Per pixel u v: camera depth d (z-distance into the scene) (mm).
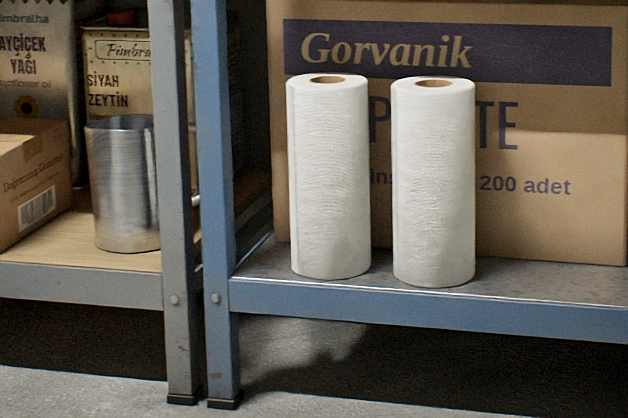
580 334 1321
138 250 1494
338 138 1366
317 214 1383
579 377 1506
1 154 1500
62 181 1652
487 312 1342
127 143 1474
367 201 1409
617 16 1366
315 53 1466
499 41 1405
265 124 1841
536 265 1431
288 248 1503
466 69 1421
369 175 1477
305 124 1368
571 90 1395
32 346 1626
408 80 1387
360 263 1407
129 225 1487
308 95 1360
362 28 1445
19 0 1721
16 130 1608
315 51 1465
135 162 1478
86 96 1689
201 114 1379
